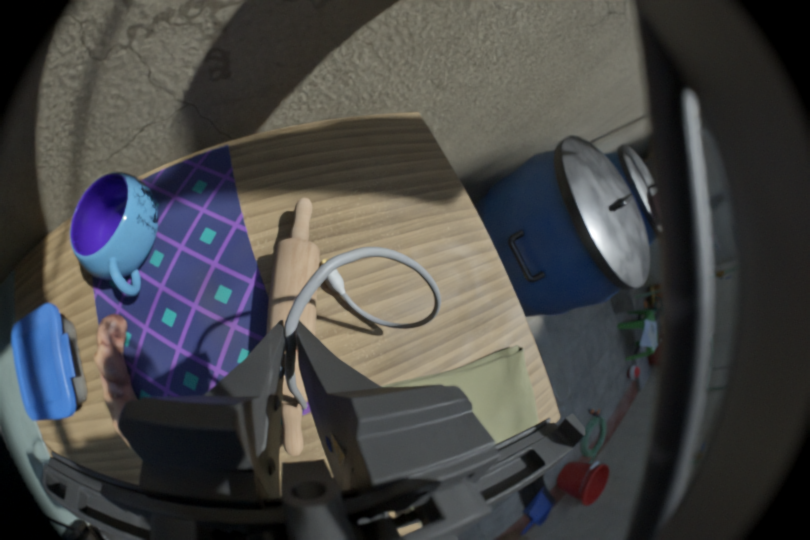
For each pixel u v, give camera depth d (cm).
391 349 25.4
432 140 34.7
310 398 8.8
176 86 14.4
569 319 146.2
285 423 17.5
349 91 27.8
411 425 5.0
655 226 67.9
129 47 6.8
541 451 6.5
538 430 7.4
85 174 13.0
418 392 5.3
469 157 61.8
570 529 83.3
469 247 31.8
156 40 8.4
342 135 29.9
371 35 20.3
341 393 6.2
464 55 27.2
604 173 53.4
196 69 14.2
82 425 9.6
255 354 7.7
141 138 16.3
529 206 54.8
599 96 45.9
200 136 22.2
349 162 29.2
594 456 127.8
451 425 5.2
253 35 14.5
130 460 11.8
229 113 21.9
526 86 37.7
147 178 19.6
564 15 20.2
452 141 50.9
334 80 25.0
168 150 20.7
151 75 11.2
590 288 52.3
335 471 7.0
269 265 23.3
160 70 11.5
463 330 28.6
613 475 104.1
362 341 24.6
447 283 29.4
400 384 24.1
